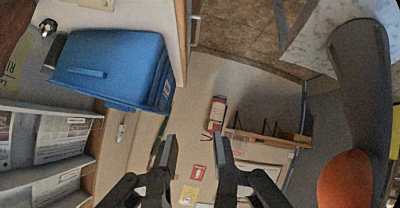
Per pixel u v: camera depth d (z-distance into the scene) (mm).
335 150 616
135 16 210
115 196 72
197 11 709
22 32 132
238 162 1351
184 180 1417
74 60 269
